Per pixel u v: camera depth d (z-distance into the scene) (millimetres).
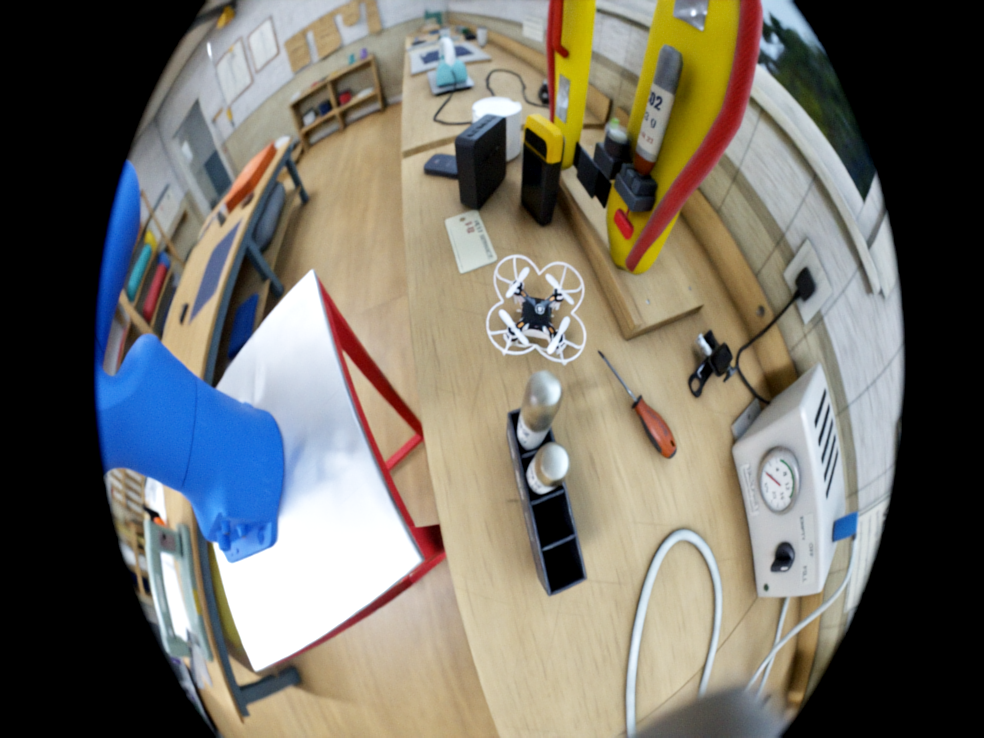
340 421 262
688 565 217
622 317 323
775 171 187
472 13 1322
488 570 233
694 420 284
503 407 297
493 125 344
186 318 741
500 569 234
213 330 739
